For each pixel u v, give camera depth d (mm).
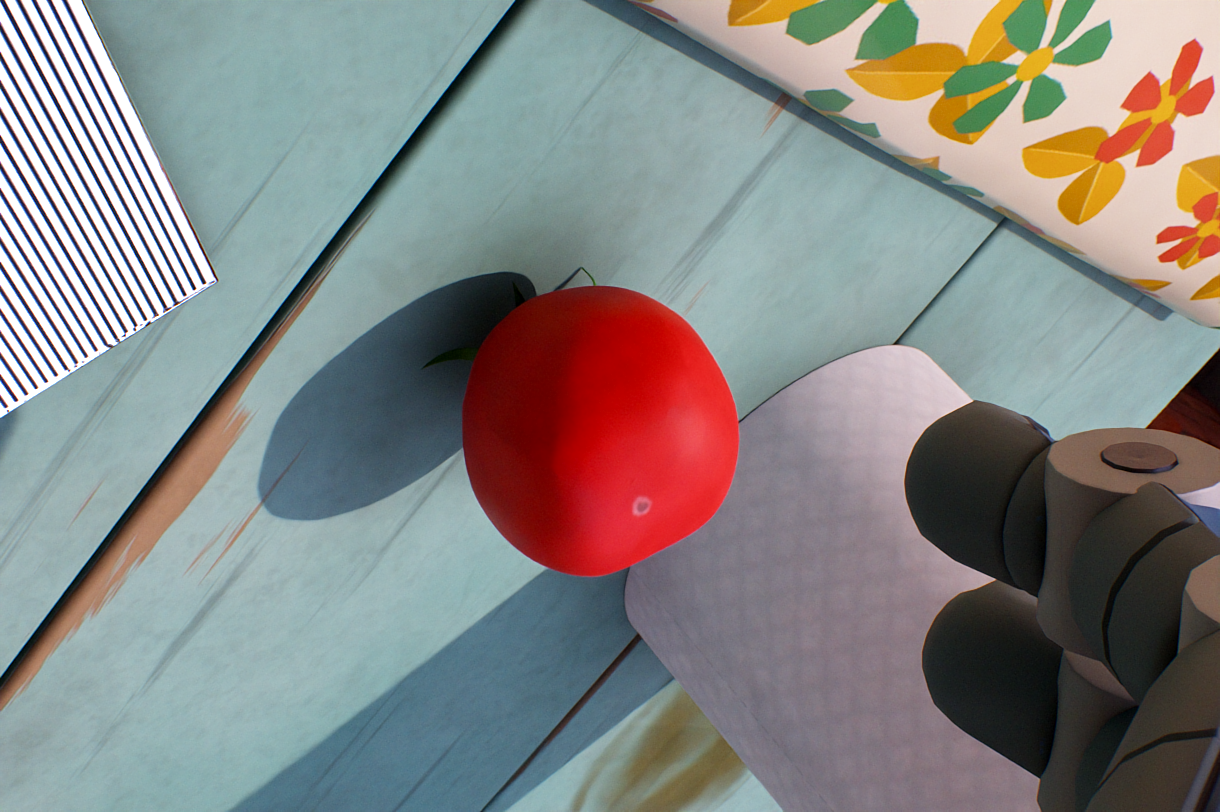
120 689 449
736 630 536
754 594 531
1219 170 562
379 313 410
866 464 532
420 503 473
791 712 524
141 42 320
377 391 430
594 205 431
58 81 307
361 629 497
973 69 443
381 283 404
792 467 535
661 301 476
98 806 478
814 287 518
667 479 401
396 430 445
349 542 465
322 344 406
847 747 512
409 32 357
